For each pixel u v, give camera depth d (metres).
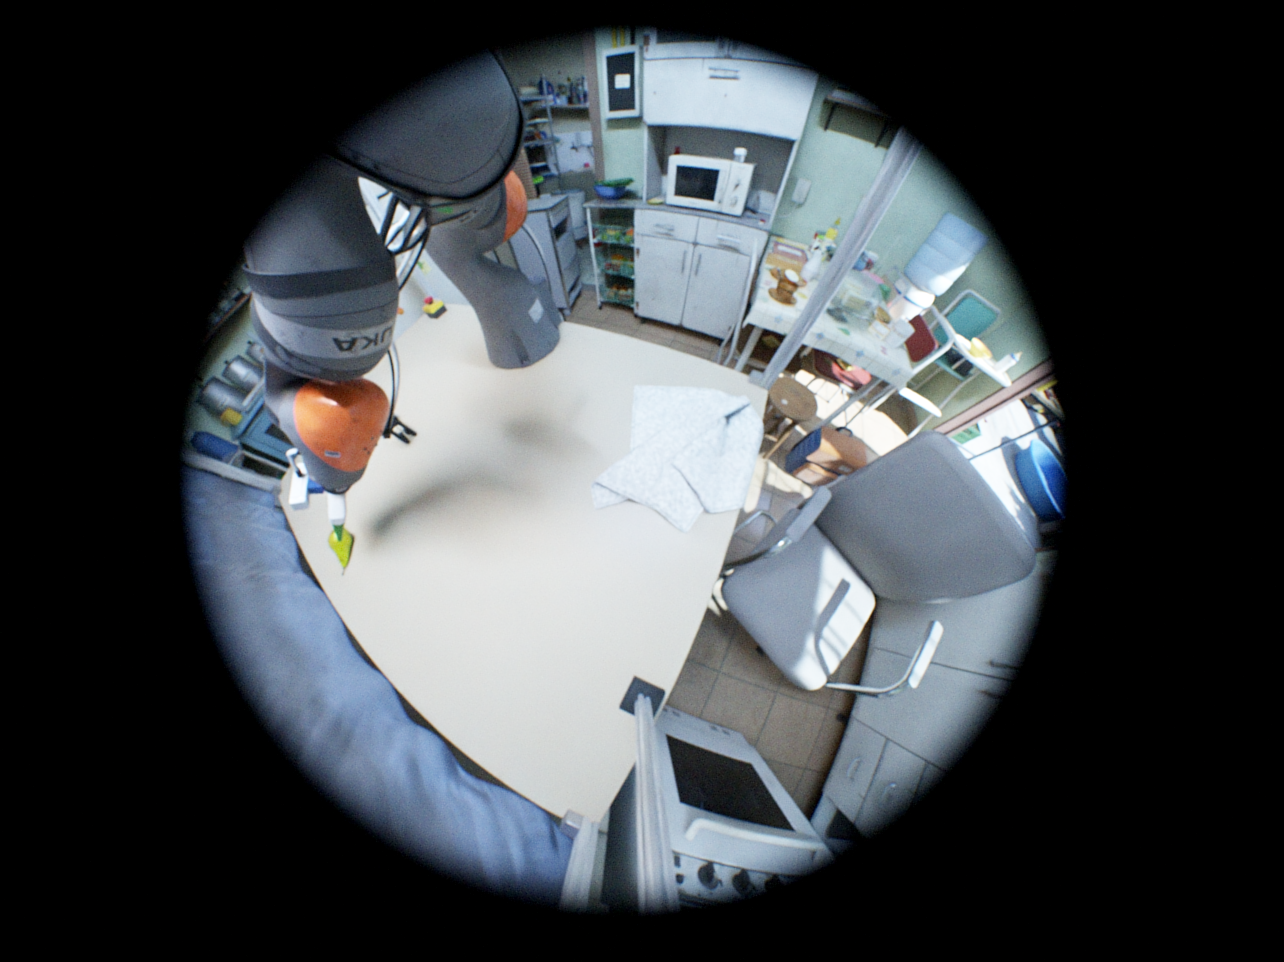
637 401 0.545
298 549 0.511
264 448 0.689
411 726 0.277
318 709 0.181
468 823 0.170
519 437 0.525
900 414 1.422
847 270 0.261
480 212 0.243
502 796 0.233
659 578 0.395
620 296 1.803
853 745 0.566
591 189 2.235
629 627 0.365
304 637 0.264
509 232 0.363
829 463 1.017
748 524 1.172
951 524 0.346
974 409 0.864
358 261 0.121
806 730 0.742
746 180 0.766
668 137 0.866
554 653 0.350
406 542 0.433
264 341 0.107
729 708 0.831
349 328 0.144
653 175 1.000
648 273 1.406
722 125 0.617
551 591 0.393
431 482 0.489
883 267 0.927
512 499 0.465
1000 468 1.164
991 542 0.279
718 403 0.489
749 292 0.809
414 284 0.931
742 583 0.655
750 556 0.586
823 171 0.716
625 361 0.606
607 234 1.341
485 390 0.594
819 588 0.626
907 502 0.421
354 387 0.229
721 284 1.268
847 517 0.575
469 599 0.387
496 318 0.496
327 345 0.139
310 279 0.098
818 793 0.593
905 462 0.405
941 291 0.707
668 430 0.486
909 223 0.673
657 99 0.593
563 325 0.690
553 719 0.305
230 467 0.357
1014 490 1.067
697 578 0.391
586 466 0.487
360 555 0.421
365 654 0.403
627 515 0.443
